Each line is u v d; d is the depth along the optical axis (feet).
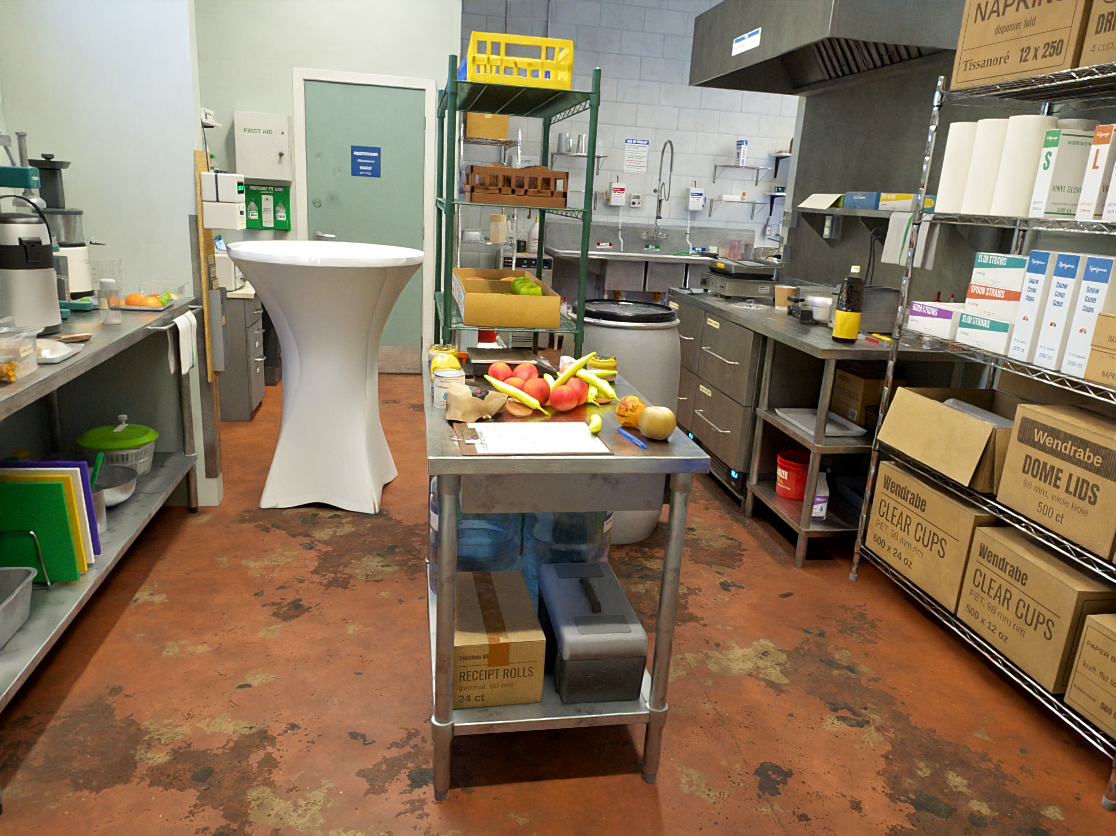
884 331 10.595
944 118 10.711
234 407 14.908
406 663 7.751
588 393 6.765
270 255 9.778
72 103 9.459
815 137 14.120
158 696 7.037
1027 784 6.617
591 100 7.694
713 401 12.725
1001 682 8.060
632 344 9.847
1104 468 6.522
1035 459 7.239
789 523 10.517
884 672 8.107
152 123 9.669
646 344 9.889
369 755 6.475
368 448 11.273
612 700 6.235
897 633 8.879
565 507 5.674
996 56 7.778
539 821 5.905
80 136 9.570
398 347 19.325
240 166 17.195
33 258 7.219
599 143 24.058
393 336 19.232
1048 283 7.189
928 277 11.013
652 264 23.462
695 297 13.672
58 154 9.581
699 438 13.322
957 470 8.056
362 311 10.594
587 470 5.392
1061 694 7.918
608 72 23.535
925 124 11.106
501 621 6.245
